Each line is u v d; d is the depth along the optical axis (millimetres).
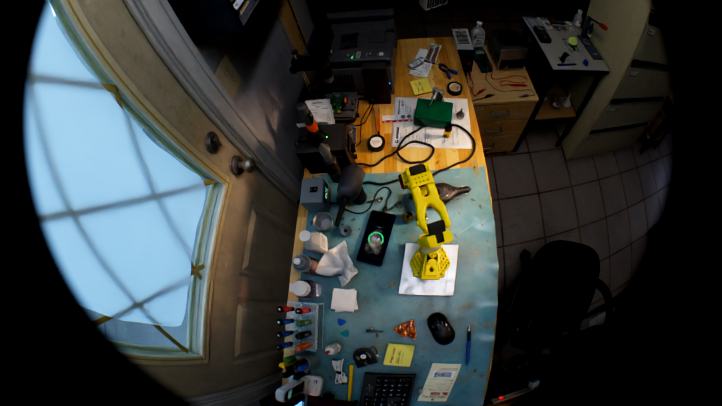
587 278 646
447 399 377
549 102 1346
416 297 618
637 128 1078
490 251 643
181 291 486
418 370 473
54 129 230
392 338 555
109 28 361
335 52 968
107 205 346
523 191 1441
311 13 1612
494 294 562
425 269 593
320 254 746
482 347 468
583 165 1390
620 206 1091
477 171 798
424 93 1019
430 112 909
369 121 997
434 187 550
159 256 458
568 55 979
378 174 867
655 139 1053
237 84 836
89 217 290
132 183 430
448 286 607
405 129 947
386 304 623
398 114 990
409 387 430
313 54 712
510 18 2417
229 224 771
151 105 497
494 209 1432
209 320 535
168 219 520
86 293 203
